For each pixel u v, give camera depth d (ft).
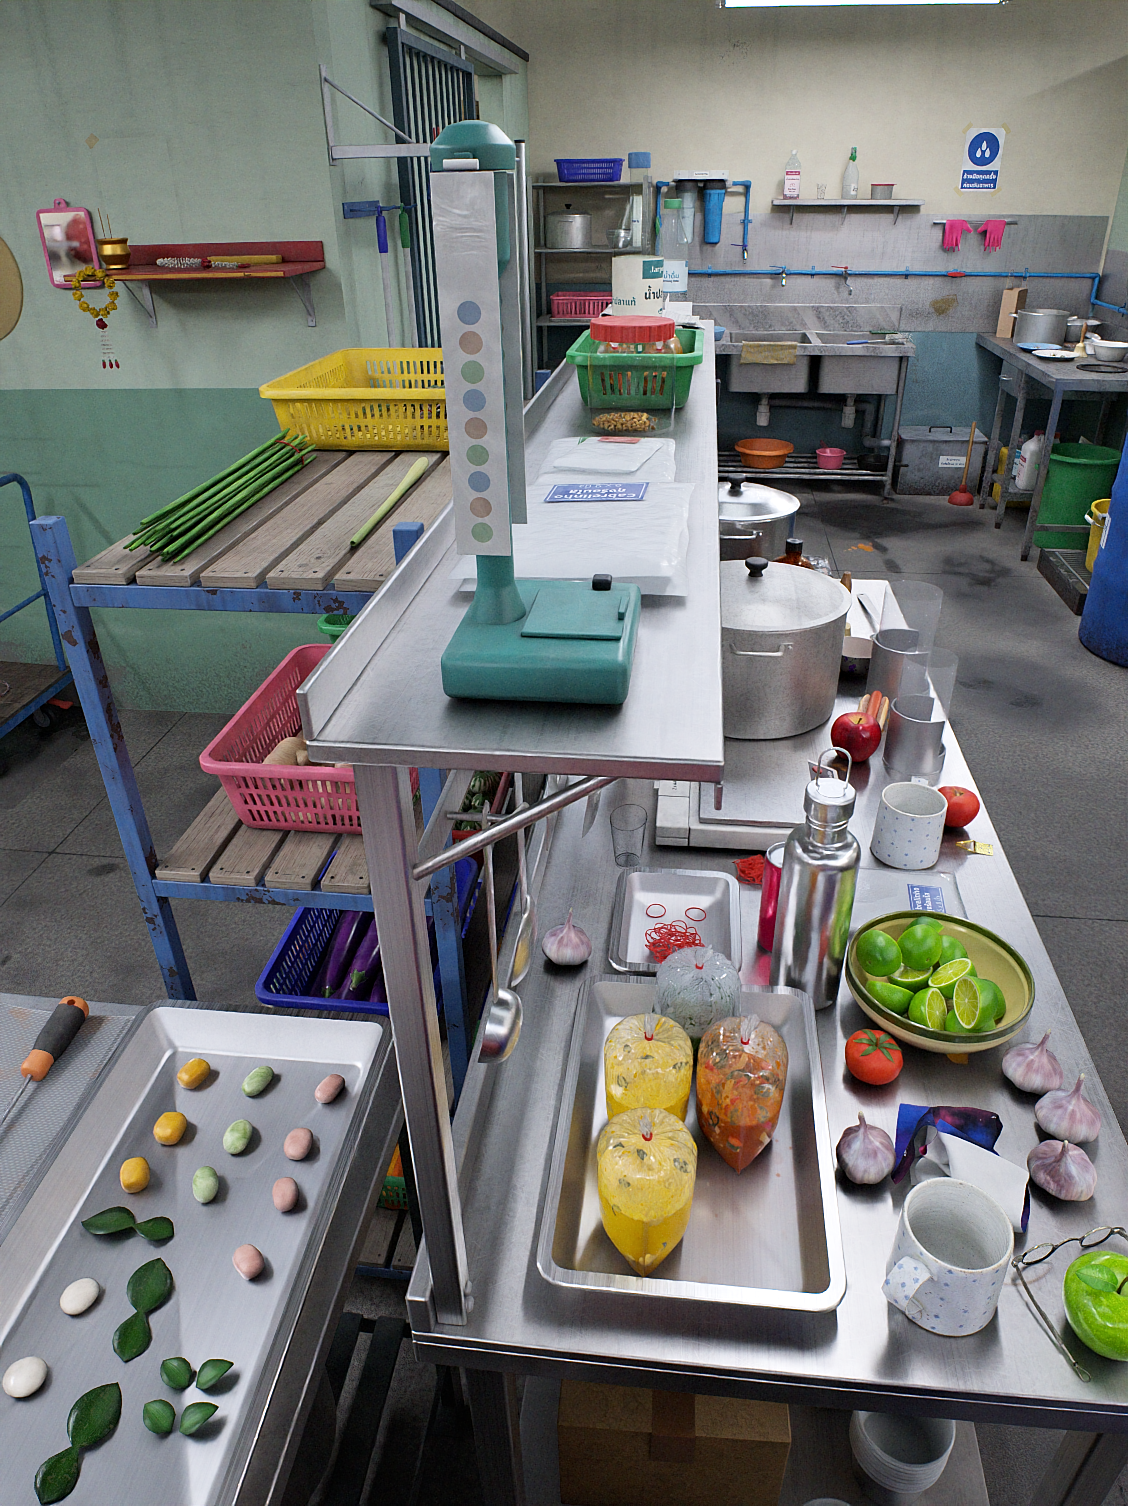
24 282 9.168
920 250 17.710
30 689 10.329
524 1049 3.486
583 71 16.949
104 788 9.955
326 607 3.210
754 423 19.592
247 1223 2.887
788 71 16.597
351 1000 4.476
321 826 4.042
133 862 3.864
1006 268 17.682
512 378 1.794
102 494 10.158
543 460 3.369
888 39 16.197
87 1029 3.576
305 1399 2.488
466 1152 2.938
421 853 2.022
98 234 8.880
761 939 3.902
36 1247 2.768
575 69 16.947
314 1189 2.987
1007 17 15.841
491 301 1.558
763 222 17.792
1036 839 8.994
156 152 8.484
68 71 8.236
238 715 4.231
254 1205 2.940
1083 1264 2.548
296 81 8.095
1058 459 15.116
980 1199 2.658
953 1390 2.467
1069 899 8.240
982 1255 2.726
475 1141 3.070
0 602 10.950
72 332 9.355
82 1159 3.006
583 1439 3.576
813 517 17.541
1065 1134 3.040
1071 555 14.767
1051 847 8.883
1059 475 15.252
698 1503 3.757
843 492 18.914
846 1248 2.811
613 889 4.266
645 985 3.577
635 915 4.094
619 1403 3.597
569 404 4.205
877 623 6.749
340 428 4.551
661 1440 3.517
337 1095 3.289
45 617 10.978
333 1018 3.424
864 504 18.212
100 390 9.609
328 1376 4.247
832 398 19.180
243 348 9.251
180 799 9.761
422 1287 2.560
